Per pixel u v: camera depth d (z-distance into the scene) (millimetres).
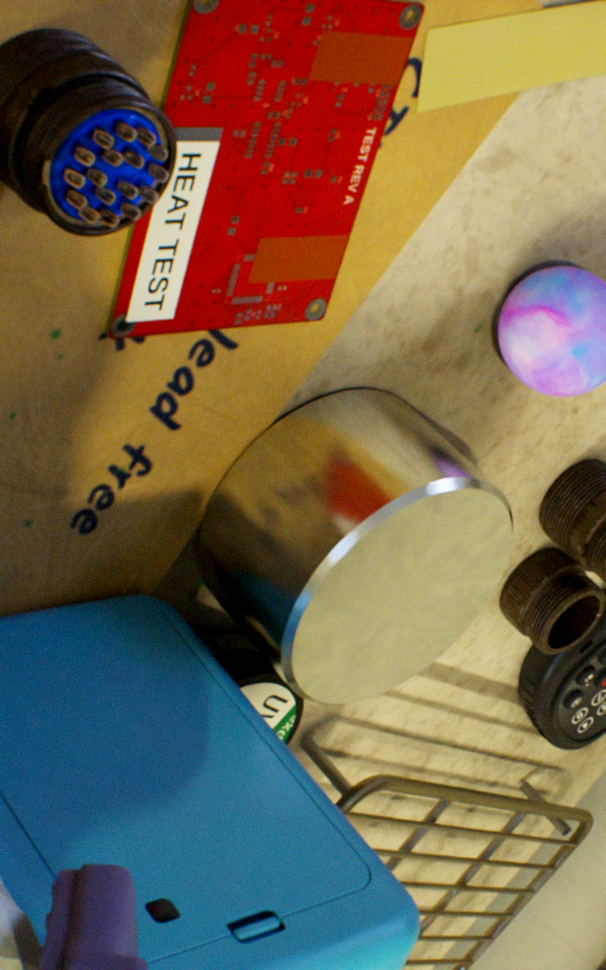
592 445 488
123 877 204
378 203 354
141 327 329
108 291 318
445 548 385
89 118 248
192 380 352
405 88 335
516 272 406
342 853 330
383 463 368
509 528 400
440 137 352
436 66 335
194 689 357
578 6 351
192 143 304
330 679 390
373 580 373
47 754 320
